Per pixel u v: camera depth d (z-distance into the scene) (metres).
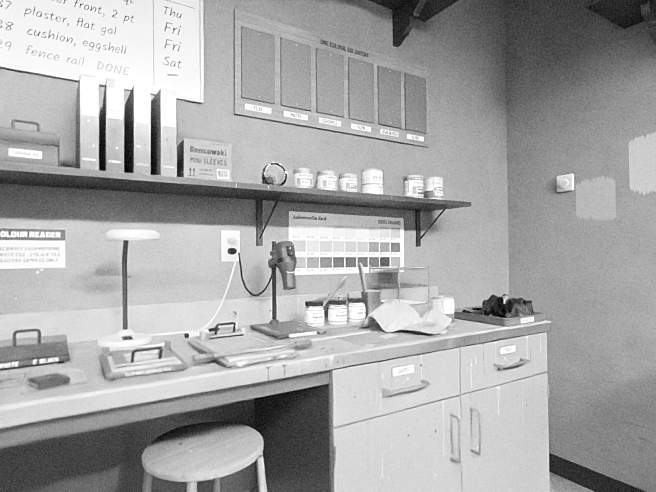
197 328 1.524
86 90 1.171
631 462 1.958
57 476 1.269
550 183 2.286
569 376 2.197
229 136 1.622
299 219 1.771
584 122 2.139
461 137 2.305
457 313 1.730
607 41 2.051
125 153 1.385
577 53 2.169
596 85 2.092
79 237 1.355
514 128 2.468
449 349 1.385
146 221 1.461
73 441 1.292
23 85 1.287
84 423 0.859
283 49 1.728
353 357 1.169
